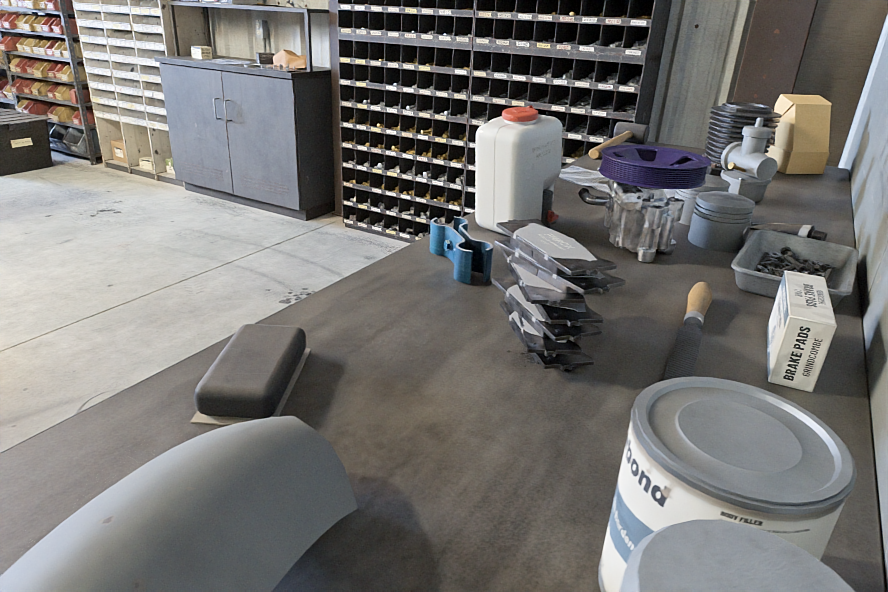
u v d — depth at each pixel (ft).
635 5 8.528
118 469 1.506
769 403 1.175
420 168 11.100
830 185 4.546
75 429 1.635
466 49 9.668
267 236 11.657
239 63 12.275
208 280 9.732
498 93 10.017
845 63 8.655
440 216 11.511
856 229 3.516
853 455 1.684
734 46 8.741
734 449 1.041
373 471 1.540
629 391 1.922
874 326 2.220
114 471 1.499
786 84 8.193
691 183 2.738
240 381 1.690
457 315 2.345
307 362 1.991
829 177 4.786
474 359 2.055
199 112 12.746
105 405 1.736
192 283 9.604
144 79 13.705
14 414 6.465
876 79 5.020
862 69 8.582
